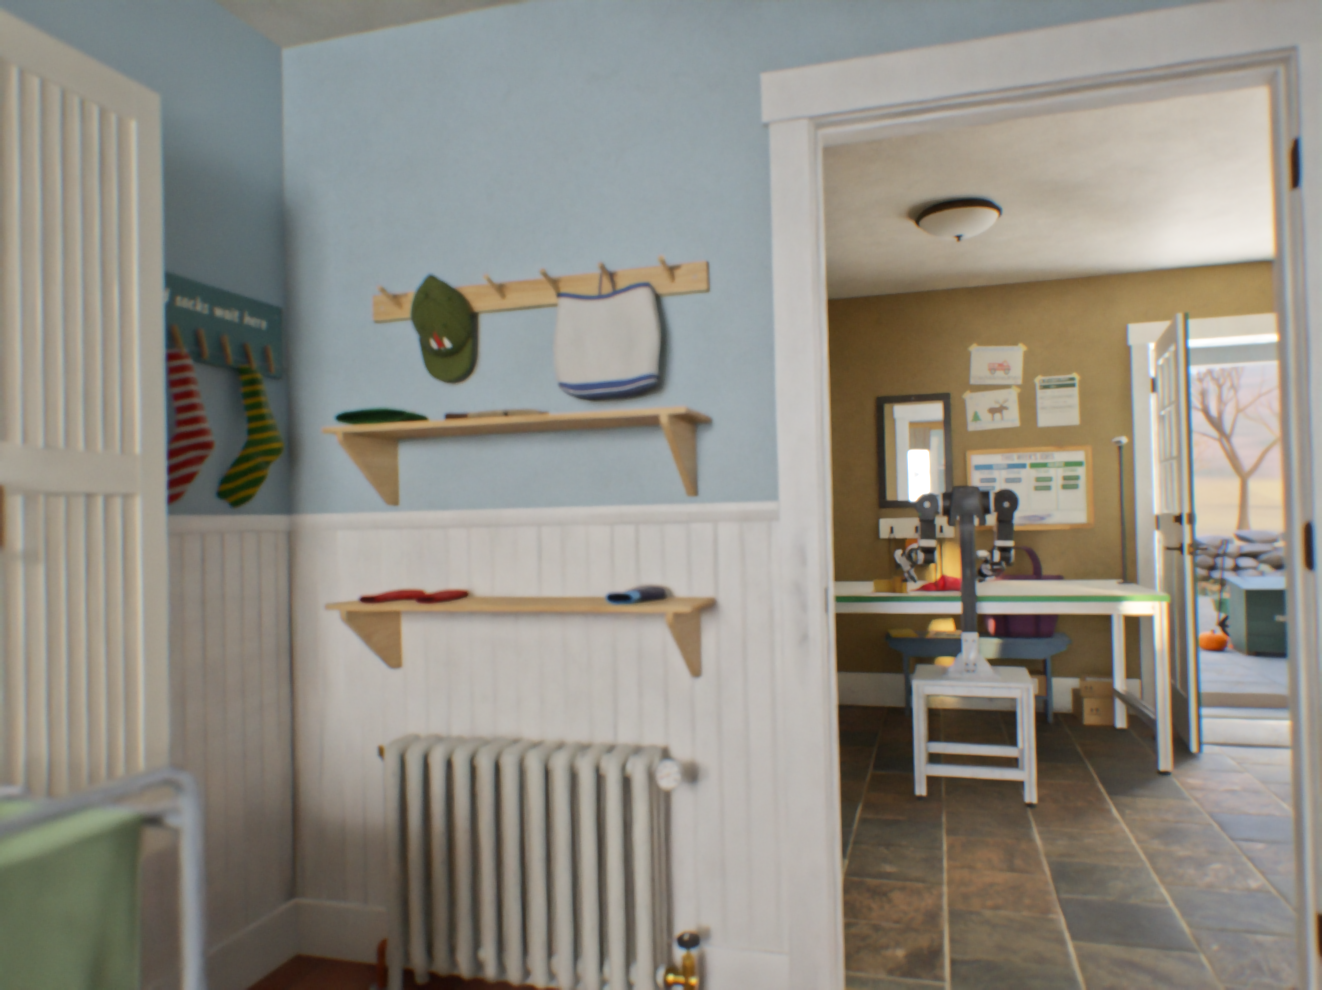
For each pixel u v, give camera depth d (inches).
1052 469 206.43
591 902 80.52
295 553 98.59
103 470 65.90
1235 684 232.67
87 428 65.02
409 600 89.40
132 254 69.09
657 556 87.18
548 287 89.73
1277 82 74.66
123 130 68.62
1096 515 204.12
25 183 61.05
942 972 90.27
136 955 39.70
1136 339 201.39
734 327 85.31
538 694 90.48
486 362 92.45
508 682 91.40
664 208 87.35
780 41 84.38
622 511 87.39
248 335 92.48
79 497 64.26
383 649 91.64
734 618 85.03
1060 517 205.86
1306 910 73.48
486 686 92.08
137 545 68.81
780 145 83.56
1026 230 170.50
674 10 87.27
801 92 82.88
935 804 142.47
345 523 96.10
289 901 97.21
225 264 90.86
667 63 87.41
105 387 66.52
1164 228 171.21
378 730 95.51
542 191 90.92
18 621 59.77
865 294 217.22
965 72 78.92
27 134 61.28
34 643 60.78
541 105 91.04
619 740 88.06
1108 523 203.42
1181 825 130.56
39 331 61.72
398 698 94.88
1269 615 273.13
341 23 95.02
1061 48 76.78
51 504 62.22
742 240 85.19
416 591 90.46
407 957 87.09
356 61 97.09
